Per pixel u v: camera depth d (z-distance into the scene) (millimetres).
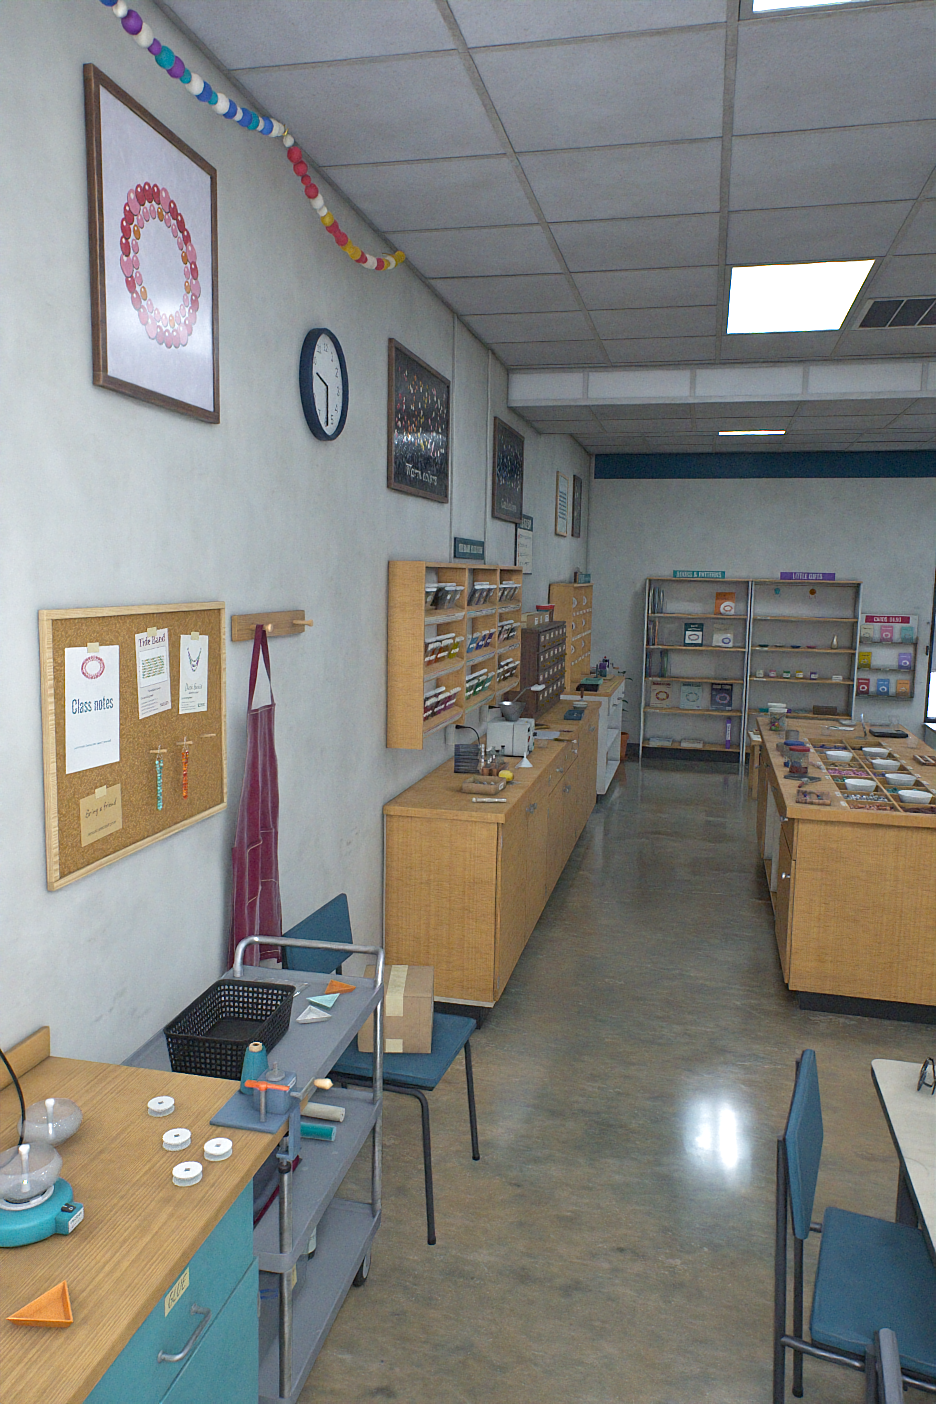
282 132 2736
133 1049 2383
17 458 1889
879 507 9957
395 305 4021
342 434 3516
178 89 2383
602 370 6097
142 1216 1551
